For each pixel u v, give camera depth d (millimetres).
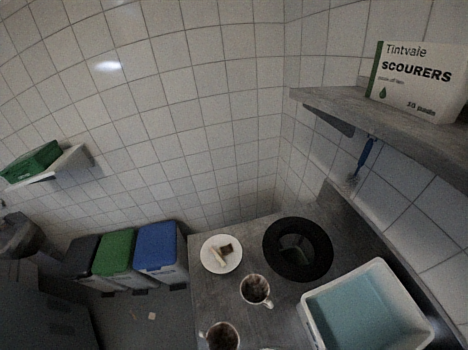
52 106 534
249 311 406
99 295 1178
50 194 820
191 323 999
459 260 164
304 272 460
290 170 914
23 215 852
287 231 623
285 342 324
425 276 234
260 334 352
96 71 512
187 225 1301
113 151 762
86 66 487
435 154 100
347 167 480
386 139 153
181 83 634
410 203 278
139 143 771
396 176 308
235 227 654
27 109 497
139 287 1157
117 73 542
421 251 250
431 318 192
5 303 431
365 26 255
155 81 604
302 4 401
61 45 405
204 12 466
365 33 265
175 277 1078
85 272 835
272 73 672
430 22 133
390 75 182
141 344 878
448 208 190
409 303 234
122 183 904
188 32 506
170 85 630
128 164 832
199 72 619
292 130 782
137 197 1000
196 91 671
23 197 773
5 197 727
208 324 390
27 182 473
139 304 1125
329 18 338
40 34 350
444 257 195
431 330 169
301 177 808
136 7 405
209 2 444
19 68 387
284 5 477
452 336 135
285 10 491
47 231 1031
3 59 338
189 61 581
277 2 467
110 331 939
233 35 541
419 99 150
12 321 405
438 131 122
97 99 584
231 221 1387
